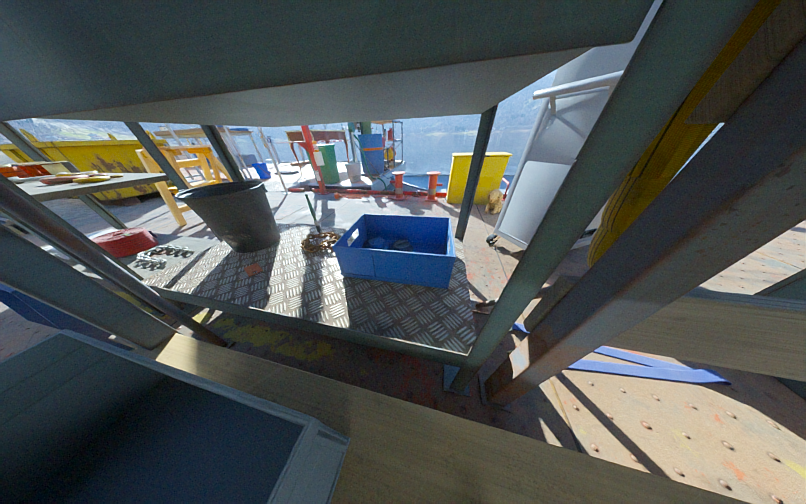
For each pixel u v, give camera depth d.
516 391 0.393
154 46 0.153
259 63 0.143
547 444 0.241
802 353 0.227
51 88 0.204
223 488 0.215
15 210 0.292
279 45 0.134
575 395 0.486
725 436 0.413
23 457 0.209
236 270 0.690
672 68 0.099
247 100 0.240
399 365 0.566
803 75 0.101
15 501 0.208
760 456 0.386
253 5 0.124
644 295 0.179
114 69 0.174
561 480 0.216
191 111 0.302
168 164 0.729
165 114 0.320
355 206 1.892
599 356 0.567
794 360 0.236
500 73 0.174
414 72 0.161
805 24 0.102
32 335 0.707
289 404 0.287
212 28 0.137
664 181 0.196
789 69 0.106
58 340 0.221
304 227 1.005
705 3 0.086
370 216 0.769
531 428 0.435
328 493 0.199
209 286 0.618
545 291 0.319
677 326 0.246
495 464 0.228
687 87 0.102
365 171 3.392
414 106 0.351
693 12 0.088
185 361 0.351
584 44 0.102
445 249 0.713
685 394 0.479
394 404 0.283
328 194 2.340
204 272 0.686
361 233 0.764
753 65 0.116
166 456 0.239
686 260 0.150
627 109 0.112
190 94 0.171
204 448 0.244
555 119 0.696
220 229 0.698
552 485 0.213
